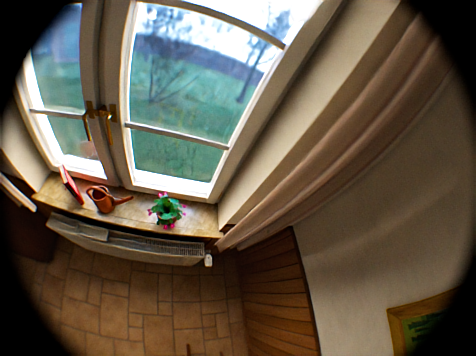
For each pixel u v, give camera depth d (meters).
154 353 0.526
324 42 0.252
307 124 0.308
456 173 0.143
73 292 0.491
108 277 0.782
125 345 0.459
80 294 0.525
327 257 0.592
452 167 0.158
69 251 0.672
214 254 1.377
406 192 0.324
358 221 0.499
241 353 0.776
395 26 0.086
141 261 0.997
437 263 0.148
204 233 0.731
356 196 0.535
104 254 0.872
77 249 0.738
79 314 0.407
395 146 0.380
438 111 0.188
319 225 0.696
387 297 0.262
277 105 0.440
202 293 1.108
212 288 1.181
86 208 0.474
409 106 0.153
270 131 0.465
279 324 0.677
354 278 0.426
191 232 0.702
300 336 0.503
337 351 0.292
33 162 0.268
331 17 0.199
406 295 0.201
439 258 0.148
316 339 0.416
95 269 0.750
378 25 0.106
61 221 0.419
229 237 0.611
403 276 0.245
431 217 0.216
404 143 0.341
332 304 0.459
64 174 0.349
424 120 0.251
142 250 0.626
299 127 0.334
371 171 0.481
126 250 0.599
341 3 0.156
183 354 0.619
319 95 0.277
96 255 0.830
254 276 1.114
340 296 0.445
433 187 0.224
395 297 0.234
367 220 0.460
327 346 0.348
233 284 1.291
